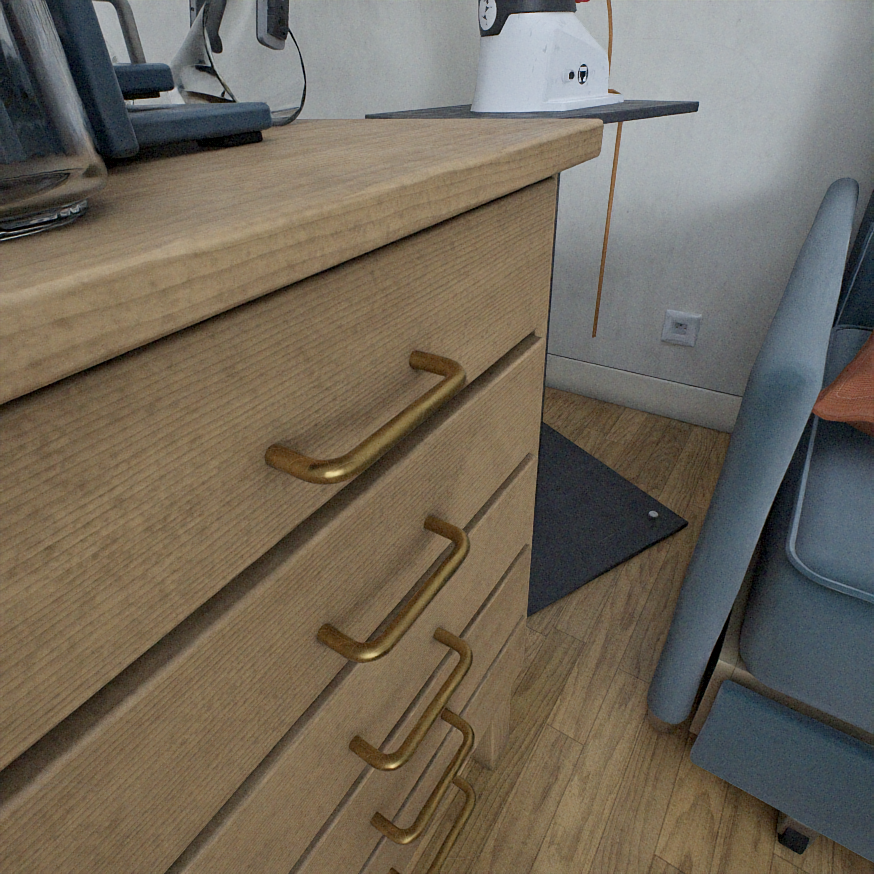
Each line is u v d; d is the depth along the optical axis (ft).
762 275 3.859
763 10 3.184
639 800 2.350
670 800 2.344
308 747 0.933
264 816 0.880
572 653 2.942
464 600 1.358
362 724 1.081
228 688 0.720
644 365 4.691
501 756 2.526
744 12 3.233
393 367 0.823
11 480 0.434
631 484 3.999
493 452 1.241
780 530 1.812
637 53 3.623
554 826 2.286
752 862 2.152
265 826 0.891
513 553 1.581
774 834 2.224
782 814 2.167
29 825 0.534
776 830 2.235
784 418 1.429
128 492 0.521
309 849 1.072
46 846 0.557
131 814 0.641
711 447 4.390
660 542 3.572
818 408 1.837
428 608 1.187
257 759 0.820
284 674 0.815
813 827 2.022
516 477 1.435
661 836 2.238
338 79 3.162
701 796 2.350
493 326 1.060
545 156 0.932
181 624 0.673
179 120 0.902
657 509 3.768
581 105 2.386
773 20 3.181
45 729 0.519
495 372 1.172
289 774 0.907
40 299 0.374
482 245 0.938
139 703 0.604
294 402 0.670
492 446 1.226
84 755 0.564
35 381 0.385
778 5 3.139
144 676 0.617
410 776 1.396
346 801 1.140
